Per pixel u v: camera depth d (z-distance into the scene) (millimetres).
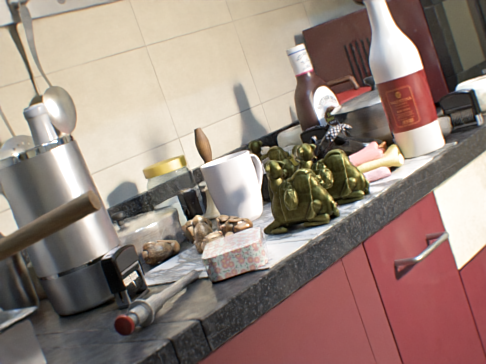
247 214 1385
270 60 2110
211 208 1574
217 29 1984
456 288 1435
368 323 1232
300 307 1125
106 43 1726
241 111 1996
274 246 1157
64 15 1659
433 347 1350
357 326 1211
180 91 1859
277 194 1218
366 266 1252
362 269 1244
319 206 1178
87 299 1158
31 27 1553
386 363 1247
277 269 1050
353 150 1604
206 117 1905
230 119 1963
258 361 1048
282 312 1097
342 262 1211
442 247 1424
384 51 1426
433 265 1393
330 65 2147
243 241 1089
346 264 1217
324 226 1172
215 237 1196
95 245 1158
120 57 1747
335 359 1161
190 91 1882
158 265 1314
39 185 1135
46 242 1147
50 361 978
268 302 1027
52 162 1139
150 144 1767
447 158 1415
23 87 1559
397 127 1453
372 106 1665
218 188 1378
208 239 1194
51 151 1140
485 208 1564
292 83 2160
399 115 1441
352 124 1706
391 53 1421
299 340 1112
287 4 2203
